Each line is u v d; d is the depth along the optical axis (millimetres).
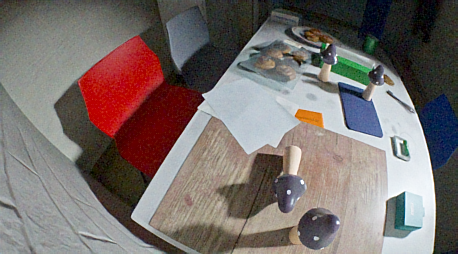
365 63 476
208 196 309
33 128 453
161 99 854
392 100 435
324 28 787
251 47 618
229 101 444
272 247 246
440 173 572
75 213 163
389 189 269
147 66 749
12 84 374
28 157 166
